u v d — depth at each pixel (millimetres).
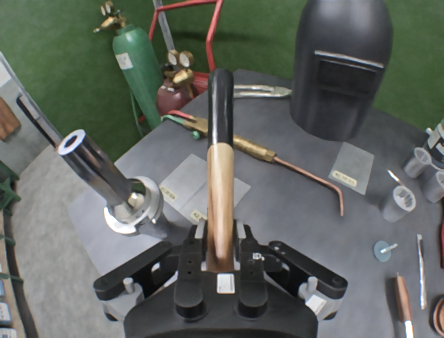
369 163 341
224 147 168
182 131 482
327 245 262
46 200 1580
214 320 61
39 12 433
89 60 749
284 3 547
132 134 1183
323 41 256
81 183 1655
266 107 500
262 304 61
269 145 411
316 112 363
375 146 367
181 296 65
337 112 333
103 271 276
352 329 175
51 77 634
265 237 289
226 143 170
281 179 352
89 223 343
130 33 624
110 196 187
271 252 114
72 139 149
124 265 90
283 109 486
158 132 495
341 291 70
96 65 792
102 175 166
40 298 923
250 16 669
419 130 376
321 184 332
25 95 541
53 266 1112
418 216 249
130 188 209
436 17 248
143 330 53
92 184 165
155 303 68
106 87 898
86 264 1125
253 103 519
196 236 132
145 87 807
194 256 98
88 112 876
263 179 358
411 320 137
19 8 354
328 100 326
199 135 442
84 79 777
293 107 436
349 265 235
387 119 417
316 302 72
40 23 465
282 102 507
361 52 232
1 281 804
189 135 468
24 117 1807
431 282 173
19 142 1857
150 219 230
